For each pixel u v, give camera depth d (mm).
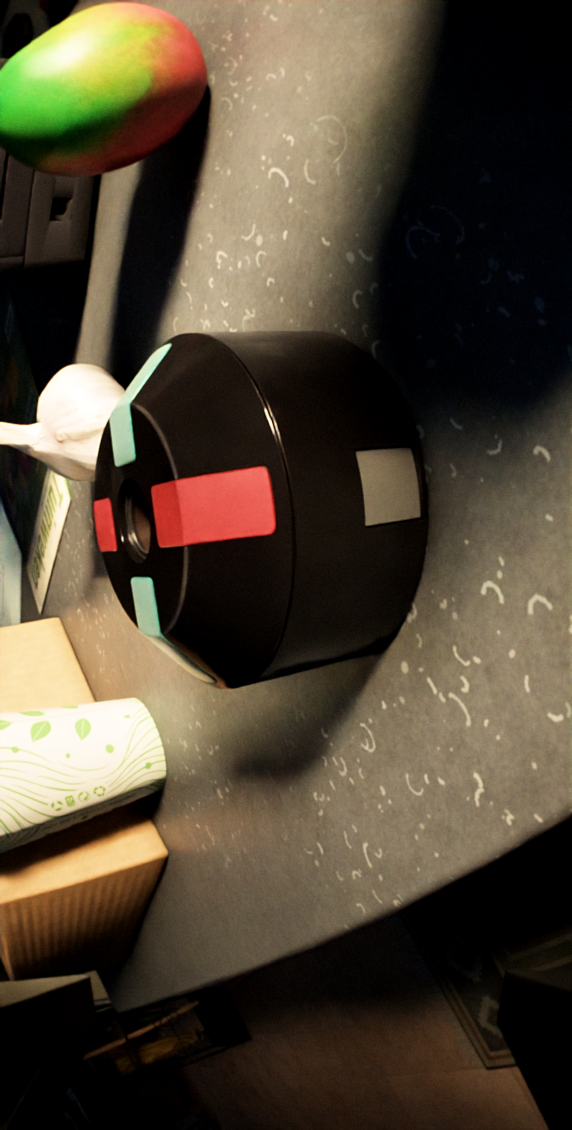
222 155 233
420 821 202
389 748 210
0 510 618
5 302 533
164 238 280
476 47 132
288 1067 2217
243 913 322
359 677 218
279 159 206
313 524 163
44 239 320
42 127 197
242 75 213
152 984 509
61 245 330
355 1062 1791
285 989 2093
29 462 503
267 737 272
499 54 127
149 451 176
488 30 127
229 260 241
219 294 250
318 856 255
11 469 558
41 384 460
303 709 247
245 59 210
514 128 132
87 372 308
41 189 303
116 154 219
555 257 134
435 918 1396
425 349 173
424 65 147
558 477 146
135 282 310
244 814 300
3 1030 60
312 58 181
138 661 375
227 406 164
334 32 170
